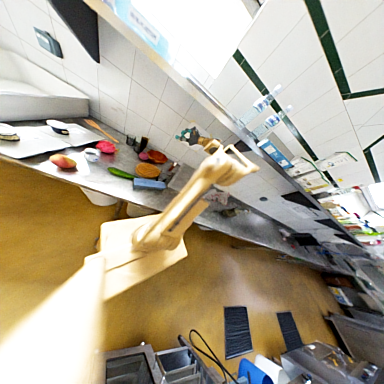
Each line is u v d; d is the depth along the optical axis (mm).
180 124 793
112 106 759
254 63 507
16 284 730
